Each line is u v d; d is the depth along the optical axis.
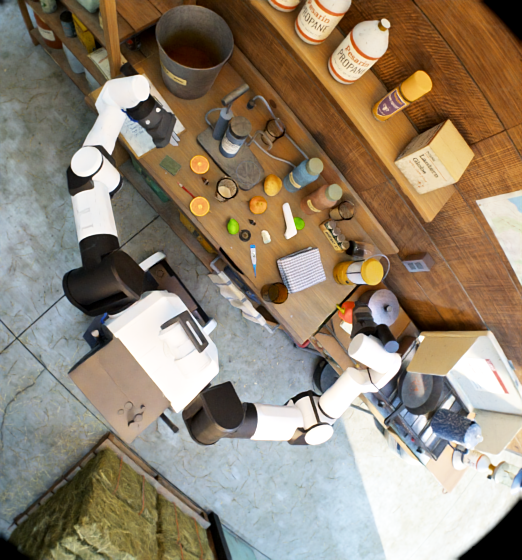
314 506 2.221
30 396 1.758
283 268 1.226
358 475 2.334
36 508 1.608
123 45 1.463
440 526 2.573
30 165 1.820
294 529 2.169
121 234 1.954
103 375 0.639
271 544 2.114
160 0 1.142
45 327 1.806
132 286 0.697
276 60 1.104
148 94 0.821
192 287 2.058
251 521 2.084
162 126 0.944
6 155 1.781
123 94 0.795
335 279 1.339
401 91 0.733
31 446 1.738
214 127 1.188
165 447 1.958
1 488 1.660
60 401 1.804
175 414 1.988
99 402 0.625
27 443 1.733
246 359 2.134
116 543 1.128
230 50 1.023
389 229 1.310
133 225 1.976
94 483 1.363
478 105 0.705
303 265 1.241
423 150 0.758
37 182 1.829
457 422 1.322
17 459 1.708
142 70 1.168
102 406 0.626
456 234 1.051
